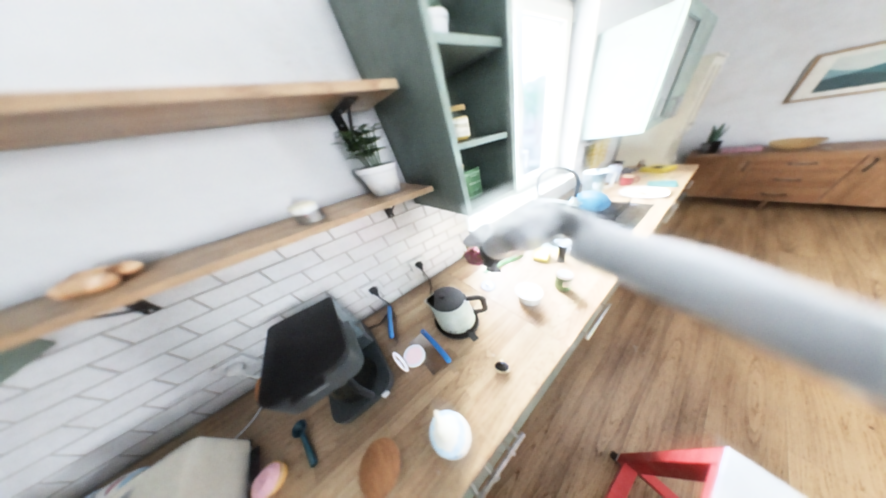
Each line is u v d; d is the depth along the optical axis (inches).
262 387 15.67
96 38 12.06
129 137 13.98
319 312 22.24
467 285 36.12
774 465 29.17
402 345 27.83
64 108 8.55
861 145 63.37
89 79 12.39
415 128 19.27
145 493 14.68
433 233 35.77
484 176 27.84
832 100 65.92
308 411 22.66
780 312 4.61
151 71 13.54
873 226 63.83
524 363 22.78
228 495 16.13
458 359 24.62
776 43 66.78
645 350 45.35
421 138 19.55
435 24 15.61
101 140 13.39
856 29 57.96
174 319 18.91
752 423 33.03
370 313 33.75
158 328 18.47
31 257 13.46
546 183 59.78
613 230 7.55
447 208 24.36
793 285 4.72
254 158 18.20
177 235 17.12
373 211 18.98
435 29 15.81
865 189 63.69
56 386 16.10
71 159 13.01
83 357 16.39
